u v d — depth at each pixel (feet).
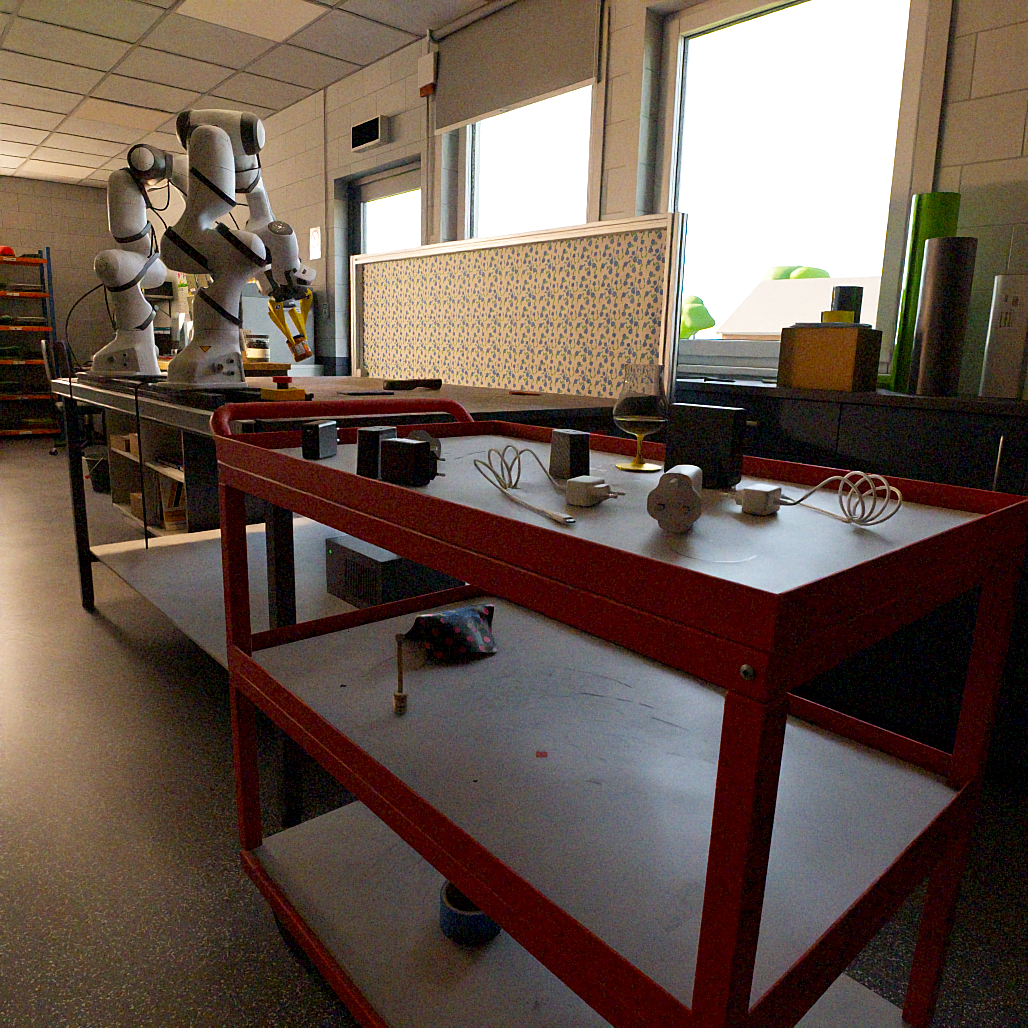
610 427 6.907
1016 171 6.632
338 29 12.625
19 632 8.615
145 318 7.753
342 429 4.000
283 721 3.327
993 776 6.129
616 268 7.803
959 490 2.733
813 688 7.069
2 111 17.393
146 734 6.488
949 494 2.761
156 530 12.095
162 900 4.543
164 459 11.953
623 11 9.671
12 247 24.930
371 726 3.128
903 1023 3.009
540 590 1.919
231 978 3.993
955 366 6.201
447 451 3.831
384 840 4.104
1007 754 5.843
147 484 12.251
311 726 3.101
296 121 16.676
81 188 25.966
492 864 2.223
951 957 4.260
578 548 1.798
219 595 7.874
